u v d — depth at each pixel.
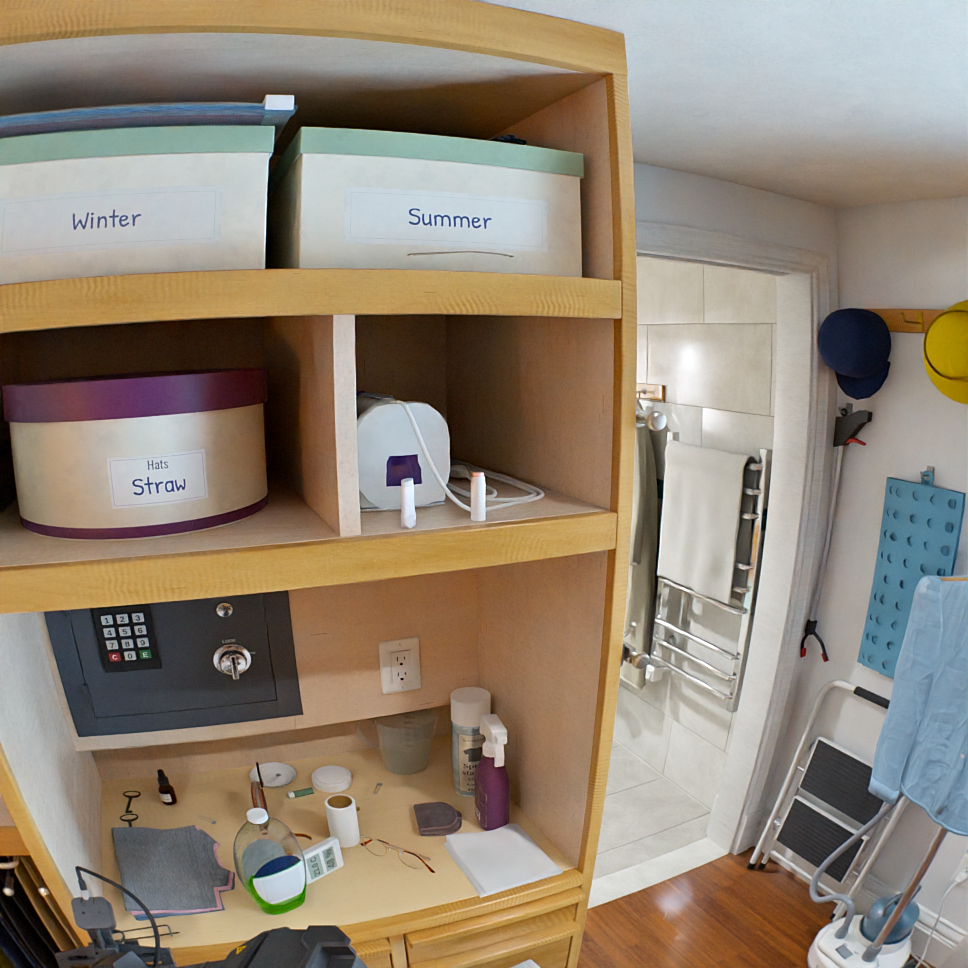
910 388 1.526
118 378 0.700
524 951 0.974
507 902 0.919
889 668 1.603
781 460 1.817
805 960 1.442
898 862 1.504
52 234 0.583
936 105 0.782
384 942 0.842
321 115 0.887
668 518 2.286
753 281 1.974
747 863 1.961
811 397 1.707
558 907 0.939
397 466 0.847
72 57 0.556
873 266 1.565
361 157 0.689
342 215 0.696
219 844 1.012
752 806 1.989
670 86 0.904
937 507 1.457
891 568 1.598
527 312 0.747
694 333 2.255
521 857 1.009
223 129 0.623
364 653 1.185
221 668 1.066
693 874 1.941
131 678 1.028
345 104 0.846
